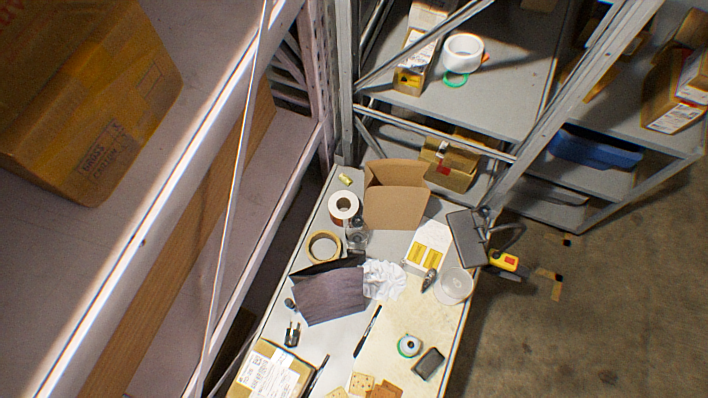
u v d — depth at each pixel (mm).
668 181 2260
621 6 684
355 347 1116
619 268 2092
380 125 1631
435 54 1193
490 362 1939
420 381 1084
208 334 853
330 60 995
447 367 1096
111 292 510
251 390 991
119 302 532
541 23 1229
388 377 1088
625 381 1903
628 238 2147
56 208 548
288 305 1016
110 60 471
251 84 656
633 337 1972
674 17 1515
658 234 2153
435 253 1205
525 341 1971
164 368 897
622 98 1392
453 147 1279
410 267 1193
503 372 1923
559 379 1910
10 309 501
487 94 1141
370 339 1123
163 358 904
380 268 1176
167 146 579
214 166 910
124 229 536
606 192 1670
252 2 674
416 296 1163
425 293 1165
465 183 1437
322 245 1220
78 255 524
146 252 550
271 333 1132
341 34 901
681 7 1532
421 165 1021
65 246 529
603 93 1400
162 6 673
